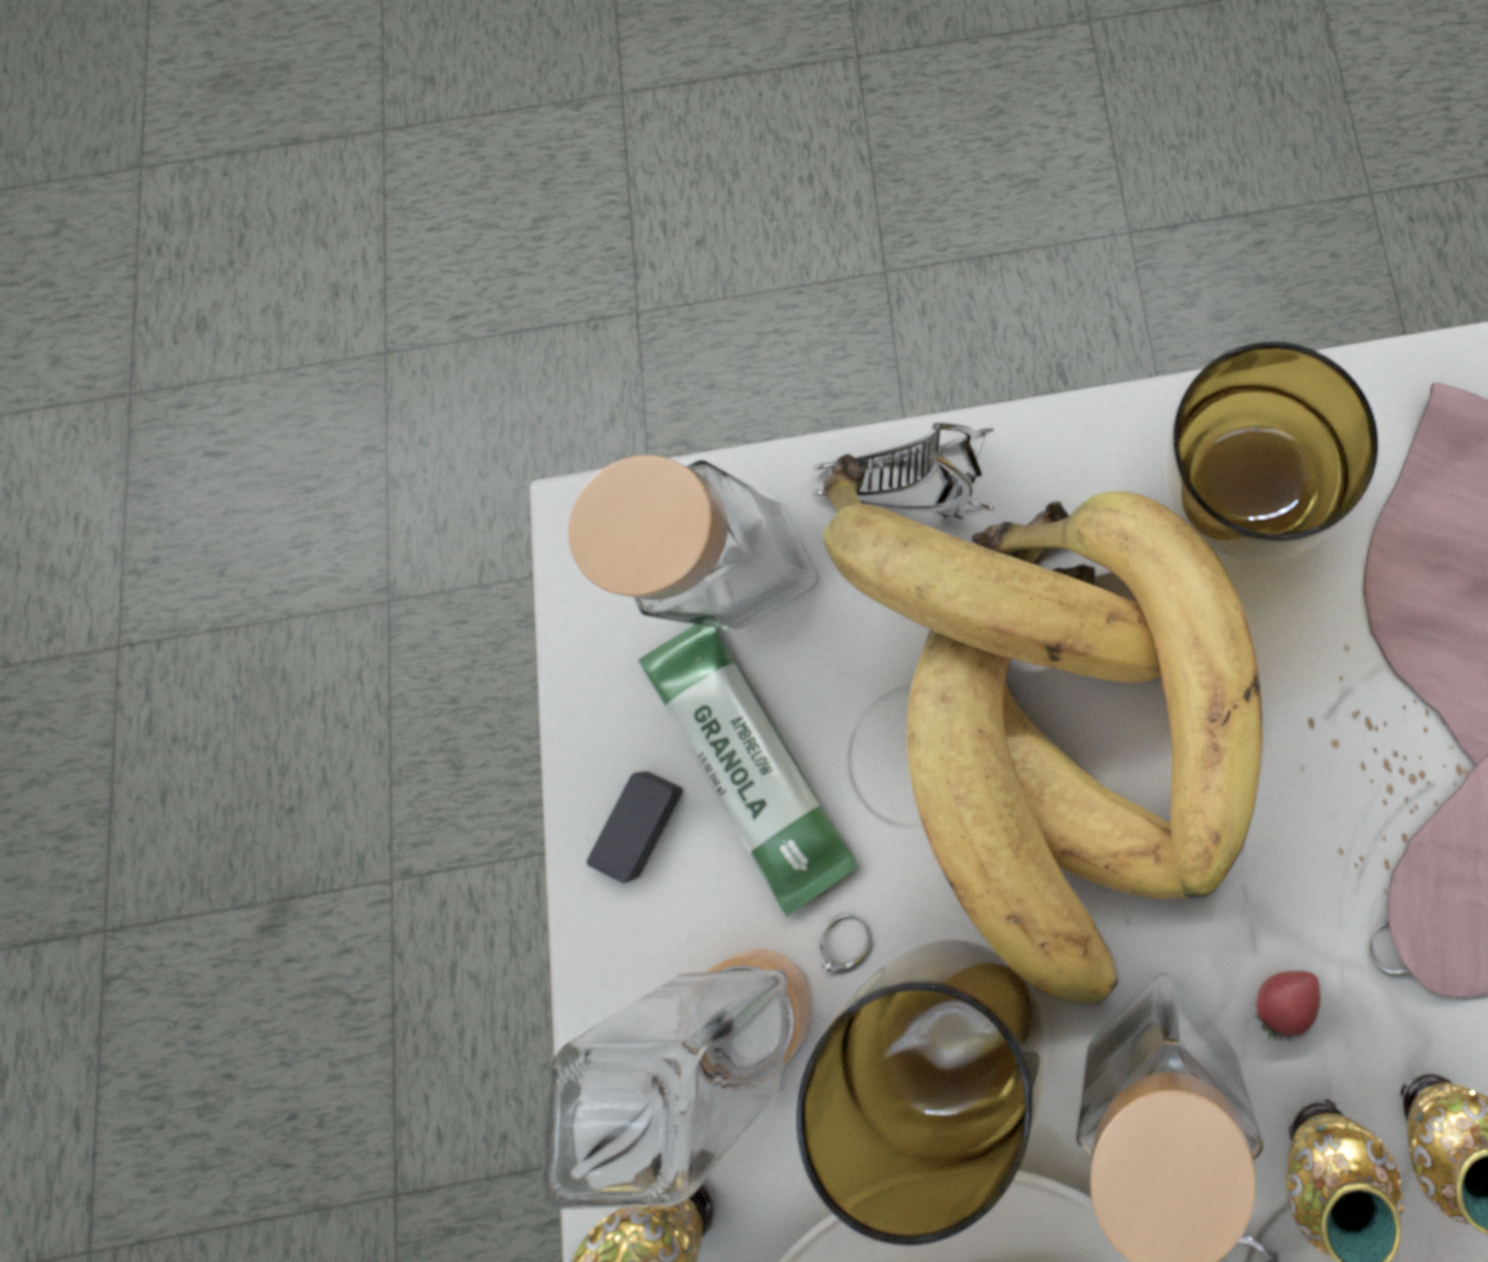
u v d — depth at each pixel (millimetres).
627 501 351
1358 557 465
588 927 432
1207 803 386
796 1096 417
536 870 1134
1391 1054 419
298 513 1226
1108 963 405
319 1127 1078
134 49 1370
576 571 466
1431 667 450
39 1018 1103
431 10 1380
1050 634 383
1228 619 394
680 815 442
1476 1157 340
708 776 431
